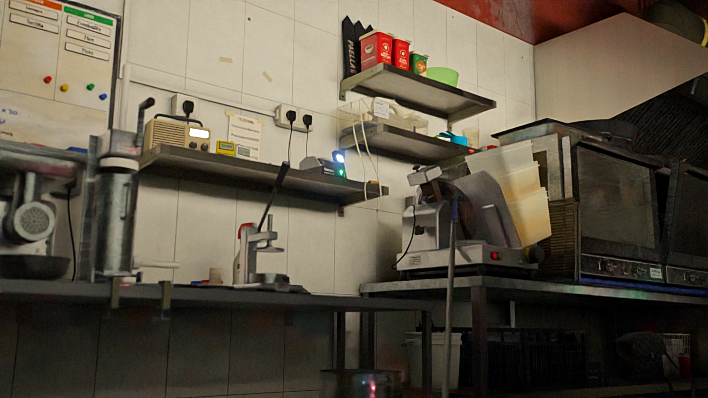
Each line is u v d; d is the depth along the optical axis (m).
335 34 3.132
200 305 2.240
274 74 2.874
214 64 2.692
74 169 1.893
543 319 3.841
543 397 2.636
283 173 2.230
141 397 2.319
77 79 2.316
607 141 3.396
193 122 2.441
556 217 2.864
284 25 2.947
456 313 3.387
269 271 2.719
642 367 3.475
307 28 3.029
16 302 2.114
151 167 2.452
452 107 3.439
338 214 2.990
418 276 2.833
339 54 3.130
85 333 2.231
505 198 2.656
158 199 2.459
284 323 2.729
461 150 3.125
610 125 3.391
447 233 2.785
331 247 2.938
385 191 2.774
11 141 2.087
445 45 3.632
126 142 2.000
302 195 2.869
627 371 3.470
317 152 2.964
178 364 2.420
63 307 2.199
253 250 2.174
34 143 2.143
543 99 4.055
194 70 2.631
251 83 2.793
